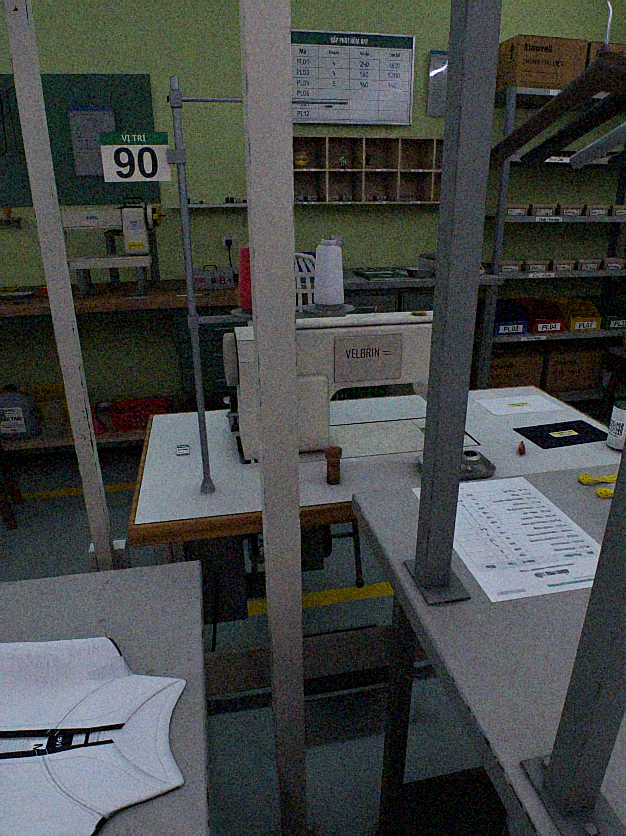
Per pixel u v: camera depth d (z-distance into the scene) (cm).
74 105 272.2
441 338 58.9
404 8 286.4
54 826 51.1
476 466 113.7
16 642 70.9
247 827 118.0
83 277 255.1
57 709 63.9
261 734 139.8
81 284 255.9
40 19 257.2
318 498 102.5
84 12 259.8
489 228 339.3
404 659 94.0
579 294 367.8
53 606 82.0
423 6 287.7
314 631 162.2
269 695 151.3
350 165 309.8
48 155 77.8
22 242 291.2
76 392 90.0
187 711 64.9
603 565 36.6
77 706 64.5
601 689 37.9
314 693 141.1
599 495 91.6
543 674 57.5
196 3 267.7
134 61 271.6
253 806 122.4
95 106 271.6
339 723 142.7
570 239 352.4
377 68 293.3
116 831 51.8
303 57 284.6
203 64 278.2
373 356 115.8
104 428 279.4
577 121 65.2
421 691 151.9
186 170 294.7
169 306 250.2
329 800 123.6
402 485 106.8
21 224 288.0
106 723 62.5
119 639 75.8
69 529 229.1
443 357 59.1
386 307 283.4
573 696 40.8
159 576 88.7
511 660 59.4
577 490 94.0
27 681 66.7
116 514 240.2
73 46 264.1
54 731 61.3
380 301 281.7
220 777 128.9
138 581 87.5
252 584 125.4
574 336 326.5
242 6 56.3
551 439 125.9
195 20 270.3
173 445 125.1
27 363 314.0
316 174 308.0
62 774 56.5
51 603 82.6
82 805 53.6
